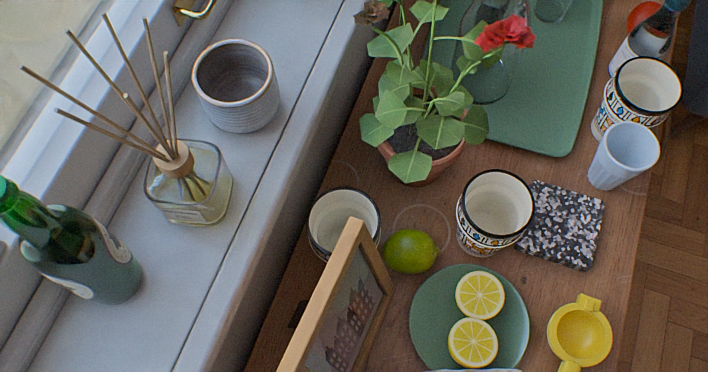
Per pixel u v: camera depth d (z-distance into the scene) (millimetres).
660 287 1569
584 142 836
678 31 1904
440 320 727
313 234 689
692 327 1528
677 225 1640
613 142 772
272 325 732
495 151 830
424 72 690
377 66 885
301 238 777
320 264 763
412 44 901
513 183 694
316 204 673
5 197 365
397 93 637
